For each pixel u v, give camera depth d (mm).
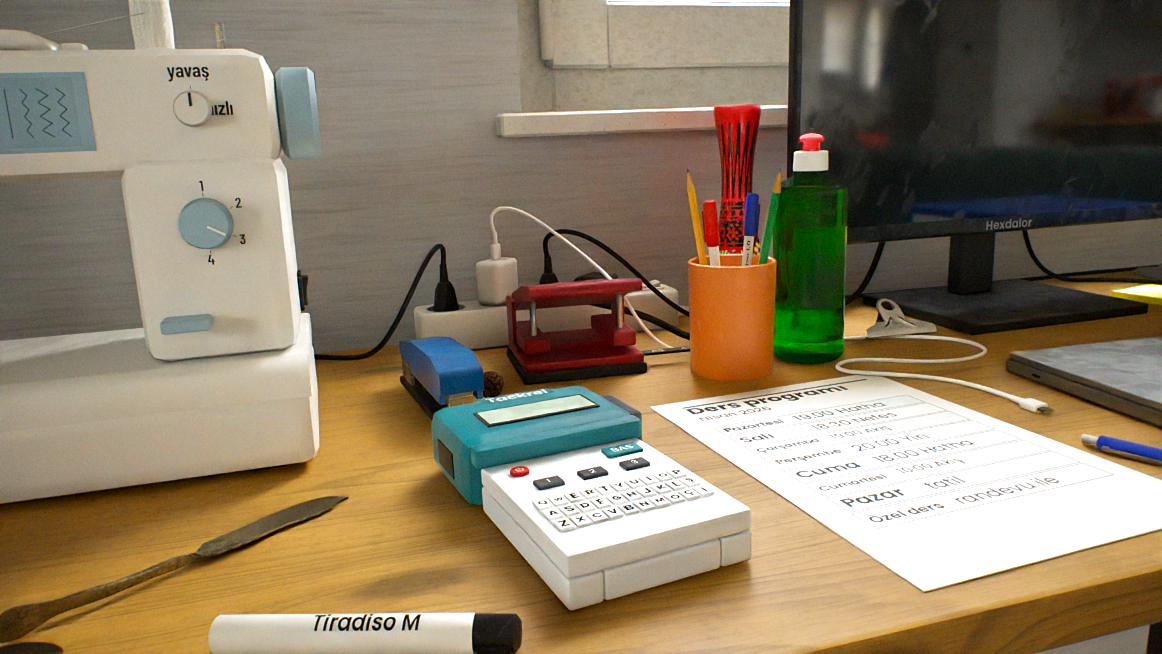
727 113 853
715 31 1043
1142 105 952
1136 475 503
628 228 996
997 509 466
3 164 502
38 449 507
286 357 554
